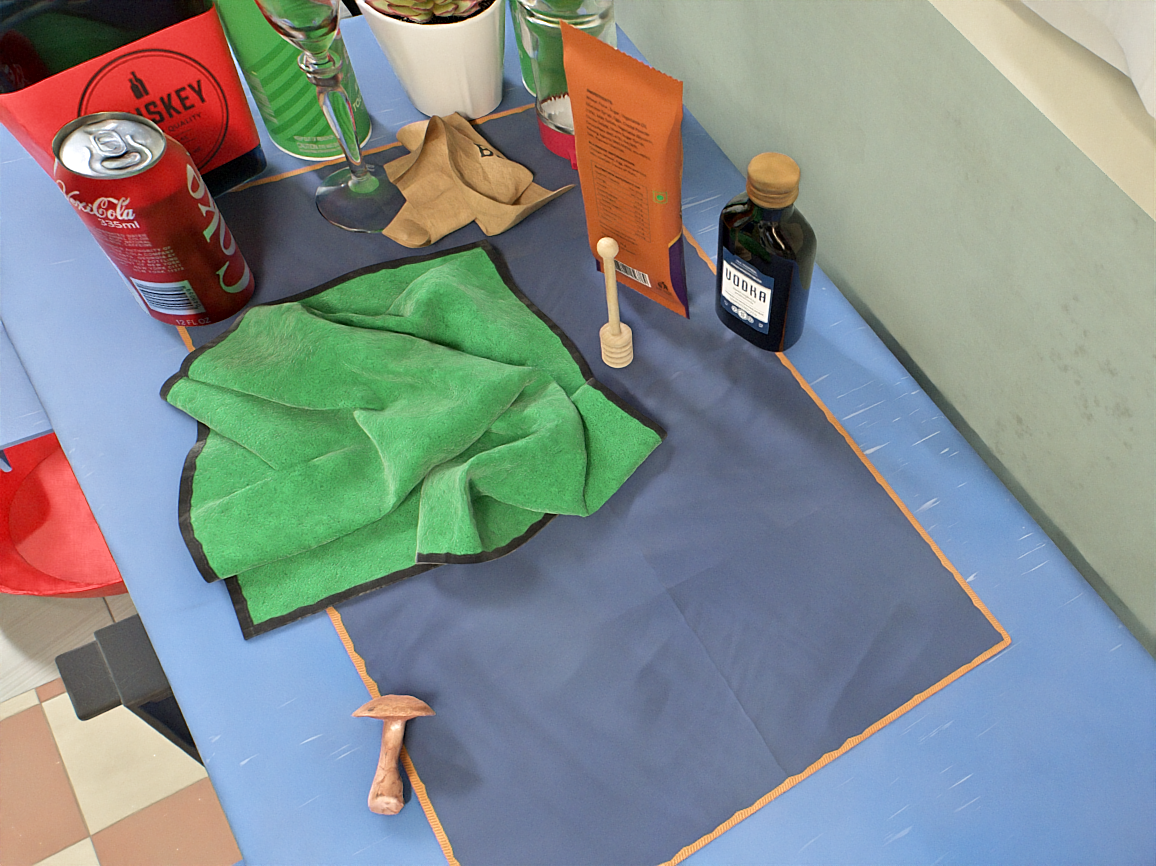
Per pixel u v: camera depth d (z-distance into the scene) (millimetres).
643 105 582
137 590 595
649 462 669
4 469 662
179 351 670
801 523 660
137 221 596
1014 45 614
